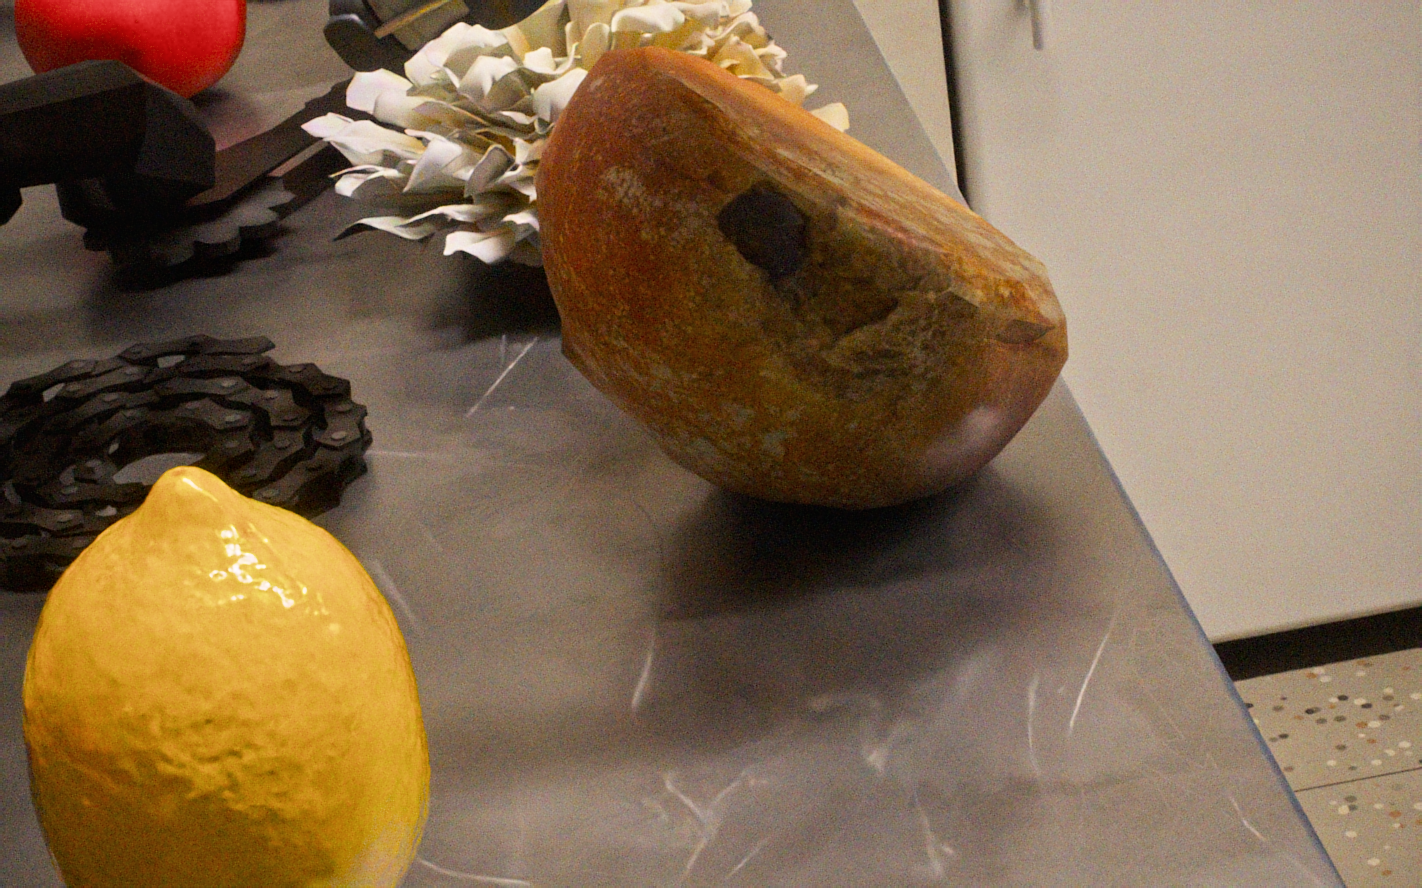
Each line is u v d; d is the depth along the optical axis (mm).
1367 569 2281
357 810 515
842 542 655
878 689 606
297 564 512
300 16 968
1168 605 619
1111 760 576
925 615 627
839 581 642
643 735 602
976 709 596
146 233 815
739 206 615
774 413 628
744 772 587
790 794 579
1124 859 550
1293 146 2152
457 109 764
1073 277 2169
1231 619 2283
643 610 642
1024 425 658
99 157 763
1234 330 2198
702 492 681
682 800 582
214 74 904
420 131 769
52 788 514
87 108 760
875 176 658
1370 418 2236
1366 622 2377
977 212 2146
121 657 503
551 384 734
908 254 617
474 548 672
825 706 603
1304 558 2272
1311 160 2158
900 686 606
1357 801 2185
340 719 509
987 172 2133
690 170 618
